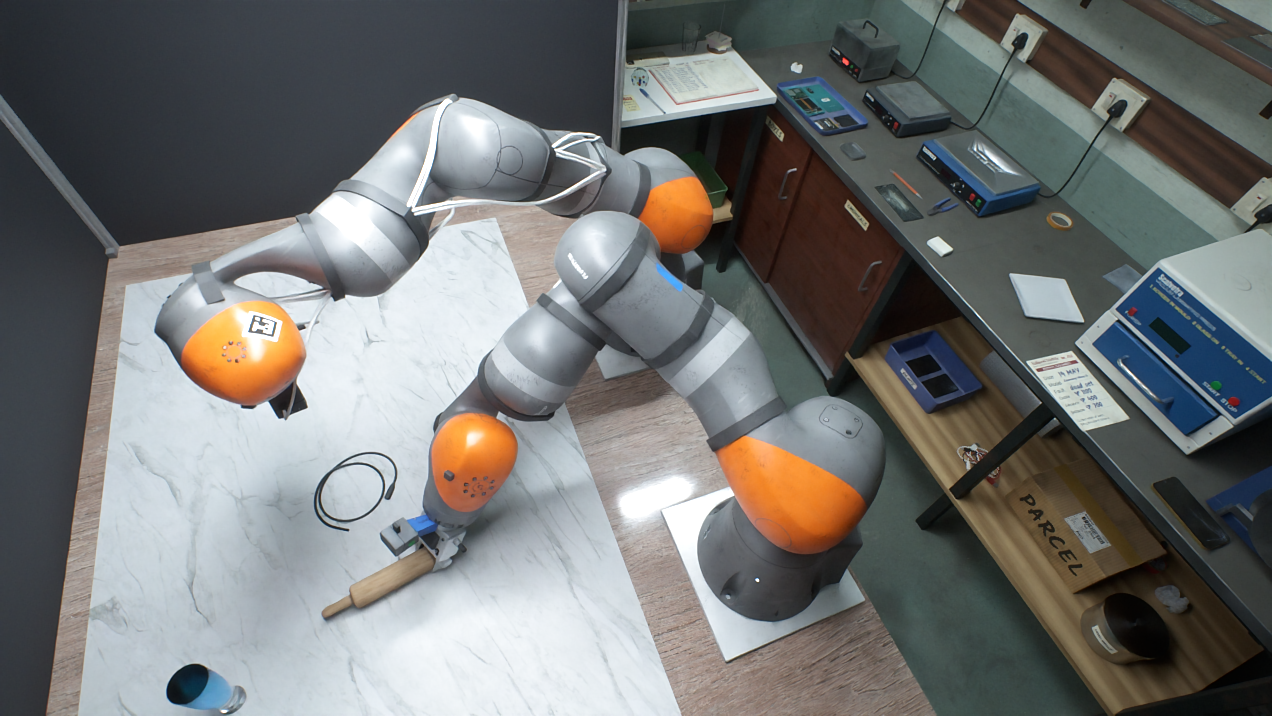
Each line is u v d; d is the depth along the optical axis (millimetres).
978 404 2094
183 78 1294
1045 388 1460
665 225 1116
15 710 889
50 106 1245
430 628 1059
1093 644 1628
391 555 1127
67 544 1085
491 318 1478
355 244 788
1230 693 1273
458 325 1457
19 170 1232
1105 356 1462
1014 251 1752
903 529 2056
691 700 1029
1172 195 1650
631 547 1176
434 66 1466
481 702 1000
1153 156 1667
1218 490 1332
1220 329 1243
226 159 1451
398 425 1286
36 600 982
